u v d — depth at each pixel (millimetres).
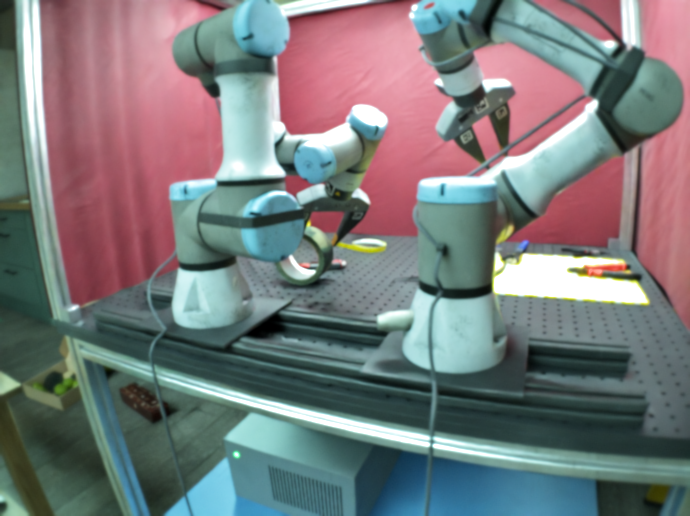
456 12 424
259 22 483
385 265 1036
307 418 560
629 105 361
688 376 462
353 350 622
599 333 613
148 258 995
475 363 472
